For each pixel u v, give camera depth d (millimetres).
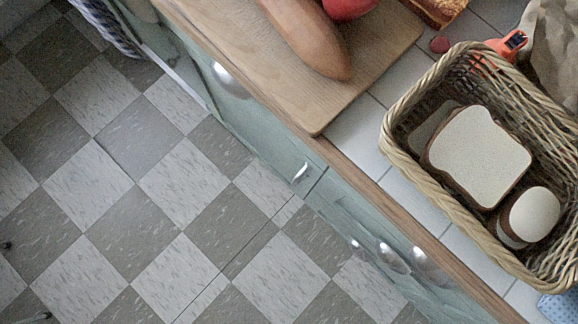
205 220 1289
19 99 1371
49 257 1245
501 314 415
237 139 1359
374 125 462
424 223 436
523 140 447
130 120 1364
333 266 1265
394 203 439
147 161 1331
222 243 1272
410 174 402
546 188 405
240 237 1279
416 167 370
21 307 1206
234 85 579
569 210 444
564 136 405
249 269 1255
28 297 1214
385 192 443
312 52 418
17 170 1310
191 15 467
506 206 410
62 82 1392
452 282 521
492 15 504
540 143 463
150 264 1250
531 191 403
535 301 419
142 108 1376
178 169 1327
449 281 520
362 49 463
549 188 450
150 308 1218
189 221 1286
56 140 1339
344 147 454
